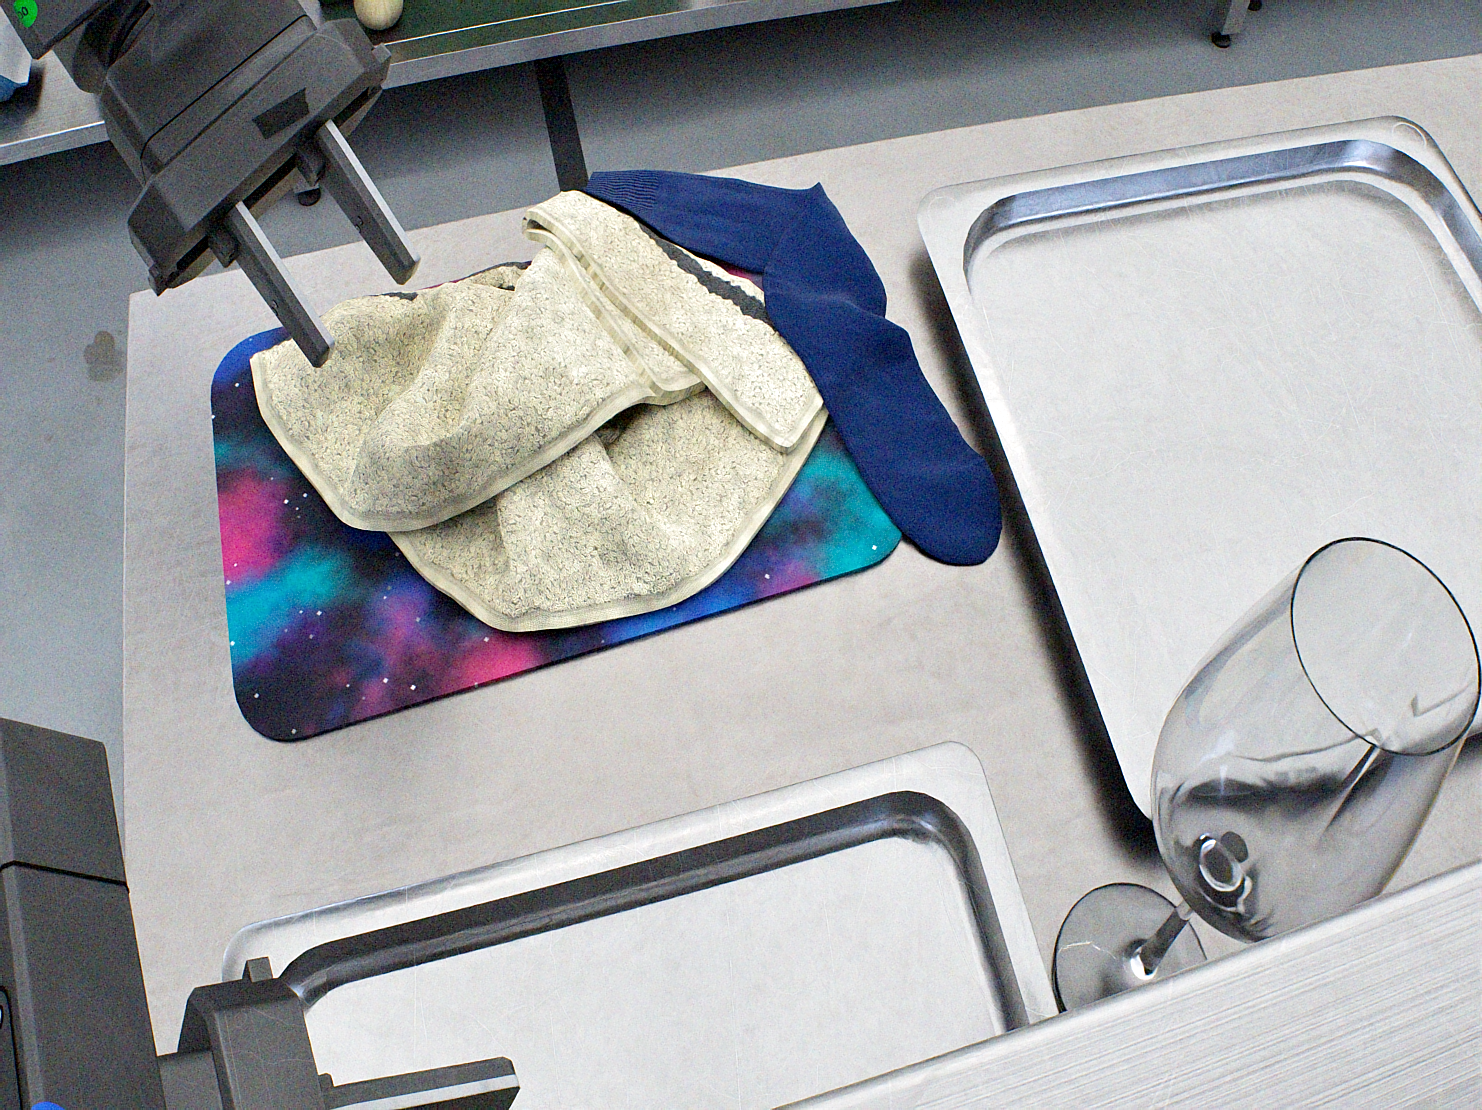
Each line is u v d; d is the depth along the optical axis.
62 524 1.674
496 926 0.519
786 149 2.045
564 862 0.516
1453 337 0.694
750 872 0.537
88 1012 0.215
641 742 0.564
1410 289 0.710
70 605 1.617
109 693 1.561
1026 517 0.626
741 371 0.644
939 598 0.603
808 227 0.691
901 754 0.544
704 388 0.643
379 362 0.623
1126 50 2.203
